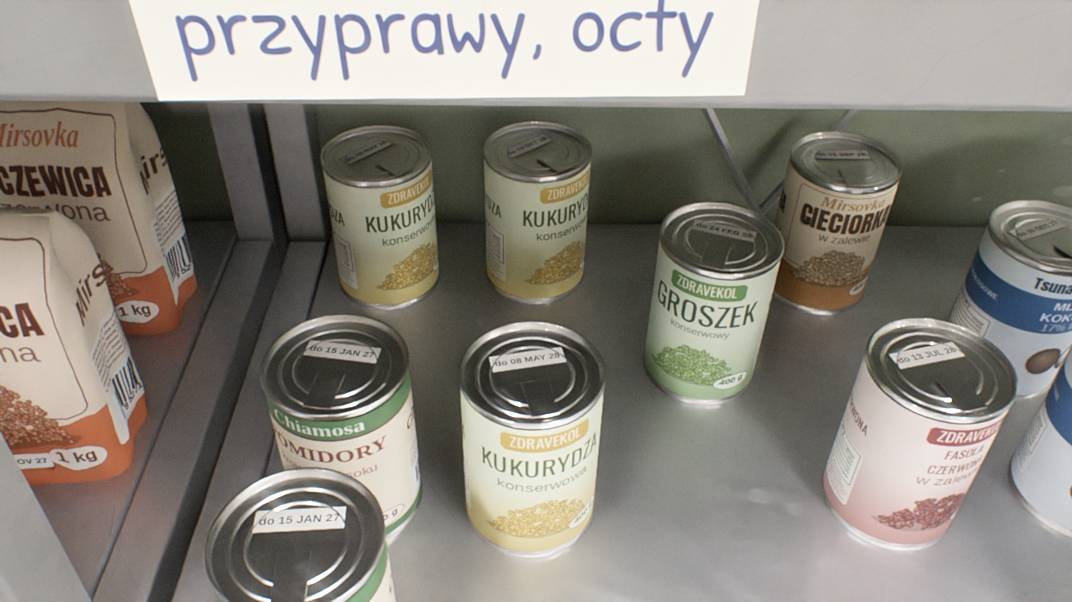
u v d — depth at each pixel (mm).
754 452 564
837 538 517
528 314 659
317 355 472
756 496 539
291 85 170
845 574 499
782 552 509
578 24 163
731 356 568
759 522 525
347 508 400
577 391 456
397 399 458
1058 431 501
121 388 545
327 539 387
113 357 533
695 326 554
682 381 586
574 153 629
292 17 162
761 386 608
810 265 641
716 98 173
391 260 632
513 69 168
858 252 631
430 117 702
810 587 493
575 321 654
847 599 488
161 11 161
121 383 545
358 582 368
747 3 161
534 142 638
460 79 170
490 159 621
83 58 167
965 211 764
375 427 453
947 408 451
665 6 161
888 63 169
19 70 168
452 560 502
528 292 662
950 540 517
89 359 494
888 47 167
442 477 545
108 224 573
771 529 521
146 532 512
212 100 176
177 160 724
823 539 516
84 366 491
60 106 552
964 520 528
